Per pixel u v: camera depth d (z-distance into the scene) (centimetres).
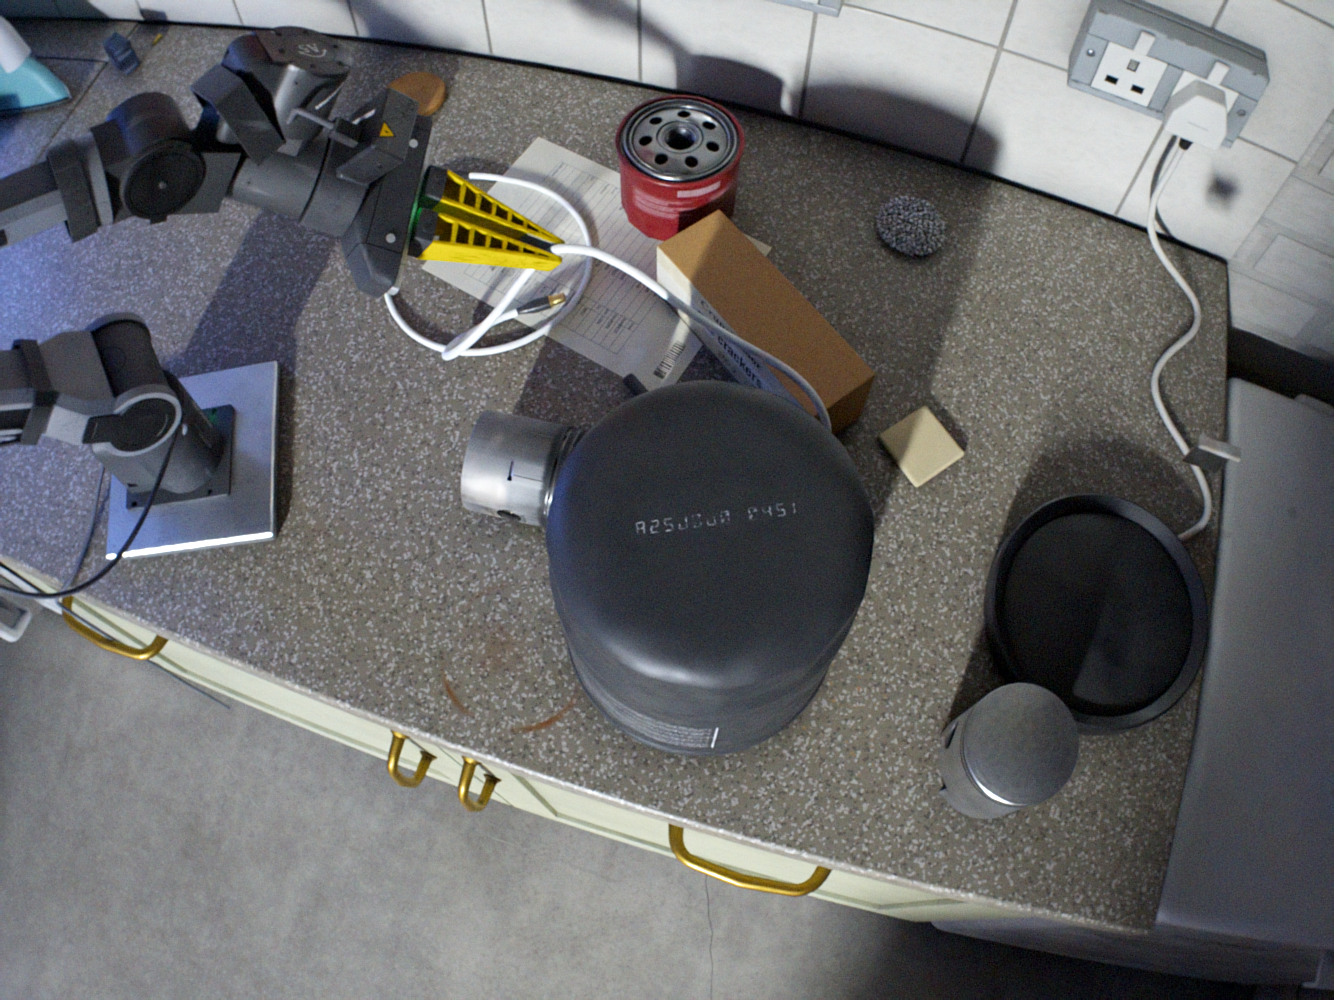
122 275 84.4
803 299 75.9
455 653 72.3
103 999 139.7
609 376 80.6
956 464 78.3
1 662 161.1
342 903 149.1
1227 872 72.0
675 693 54.8
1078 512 75.5
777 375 73.4
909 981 146.2
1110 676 70.5
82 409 58.9
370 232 59.6
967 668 72.4
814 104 88.4
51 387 57.3
